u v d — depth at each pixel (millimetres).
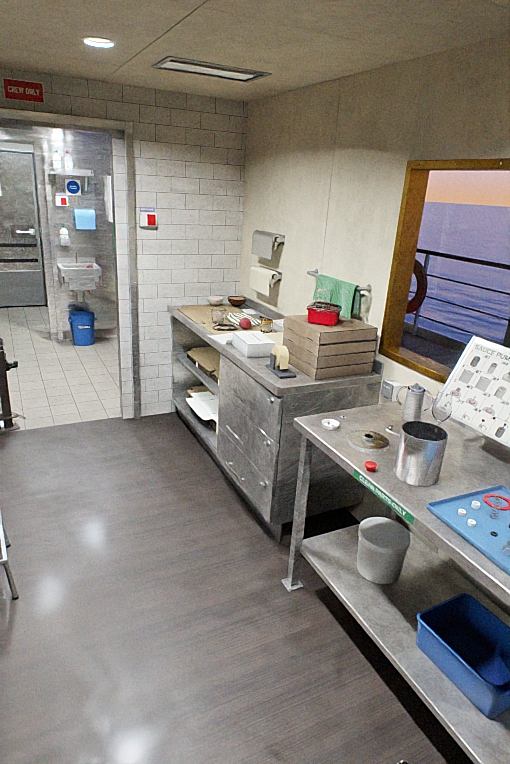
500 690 1690
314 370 2432
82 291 5471
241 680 1927
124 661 1974
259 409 2547
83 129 3162
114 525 2744
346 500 2787
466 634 1899
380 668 2009
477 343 1993
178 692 1867
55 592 2281
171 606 2243
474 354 1986
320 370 2433
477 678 1601
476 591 2116
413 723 1807
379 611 1985
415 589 2107
